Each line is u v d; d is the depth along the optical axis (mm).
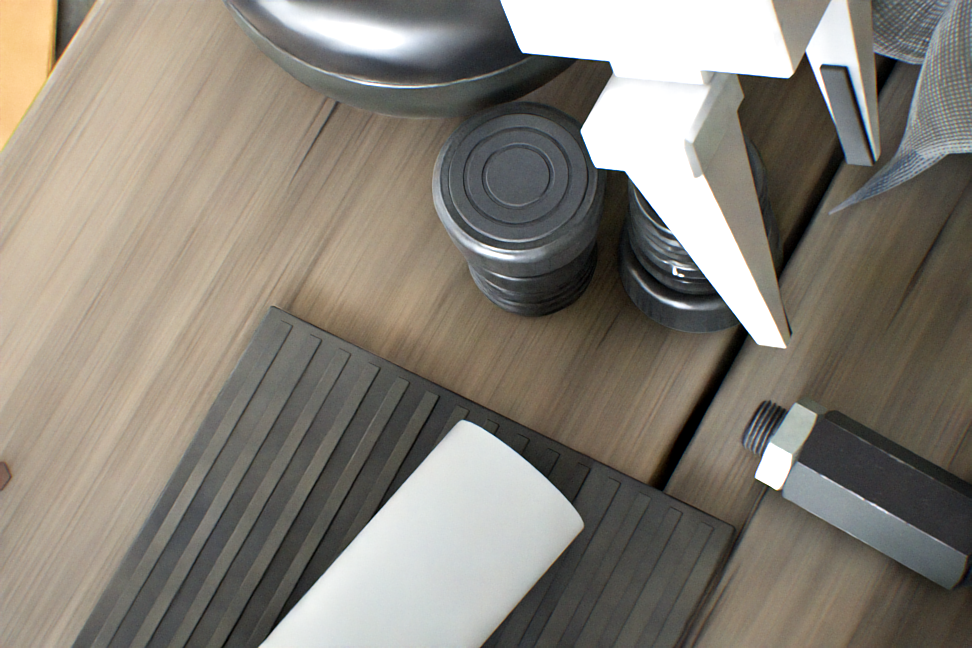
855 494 730
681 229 618
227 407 775
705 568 749
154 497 772
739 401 767
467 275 785
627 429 767
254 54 813
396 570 714
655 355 773
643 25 576
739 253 618
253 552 761
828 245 780
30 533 772
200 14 818
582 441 767
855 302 774
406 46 712
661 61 582
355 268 789
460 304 783
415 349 779
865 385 766
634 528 754
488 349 778
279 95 808
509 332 779
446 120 801
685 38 574
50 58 1761
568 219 720
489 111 733
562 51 594
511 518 718
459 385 775
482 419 768
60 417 782
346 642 709
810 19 574
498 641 747
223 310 788
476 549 716
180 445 776
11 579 768
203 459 770
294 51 727
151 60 815
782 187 786
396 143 800
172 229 797
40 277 796
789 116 793
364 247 791
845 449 734
